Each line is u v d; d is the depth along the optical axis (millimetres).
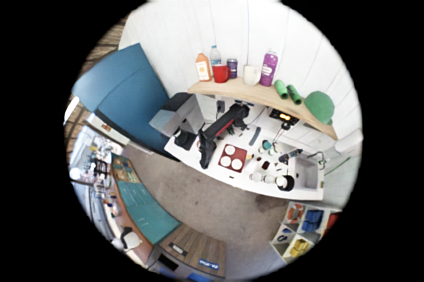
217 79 313
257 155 633
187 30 167
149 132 651
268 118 547
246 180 539
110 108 223
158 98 624
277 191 420
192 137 776
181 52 319
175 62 403
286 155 506
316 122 142
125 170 1236
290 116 255
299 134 457
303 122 354
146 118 575
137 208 537
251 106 539
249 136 747
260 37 130
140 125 531
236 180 554
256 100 252
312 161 419
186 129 783
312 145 413
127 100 339
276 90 268
